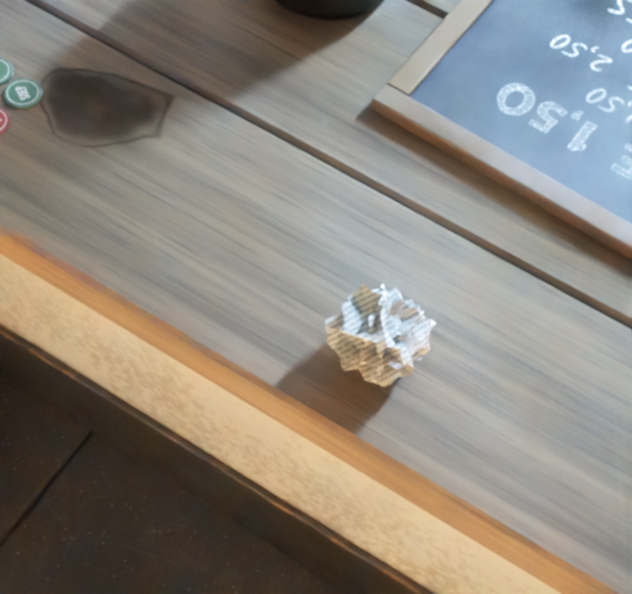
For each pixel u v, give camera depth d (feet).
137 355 4.551
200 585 5.168
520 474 2.270
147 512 5.326
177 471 5.237
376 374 2.237
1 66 2.696
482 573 4.271
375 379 2.246
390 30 2.871
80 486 5.364
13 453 5.421
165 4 2.854
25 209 2.501
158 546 5.246
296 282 2.460
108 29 2.794
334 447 2.352
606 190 2.626
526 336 2.437
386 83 2.733
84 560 5.184
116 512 5.313
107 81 2.706
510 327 2.445
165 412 4.861
